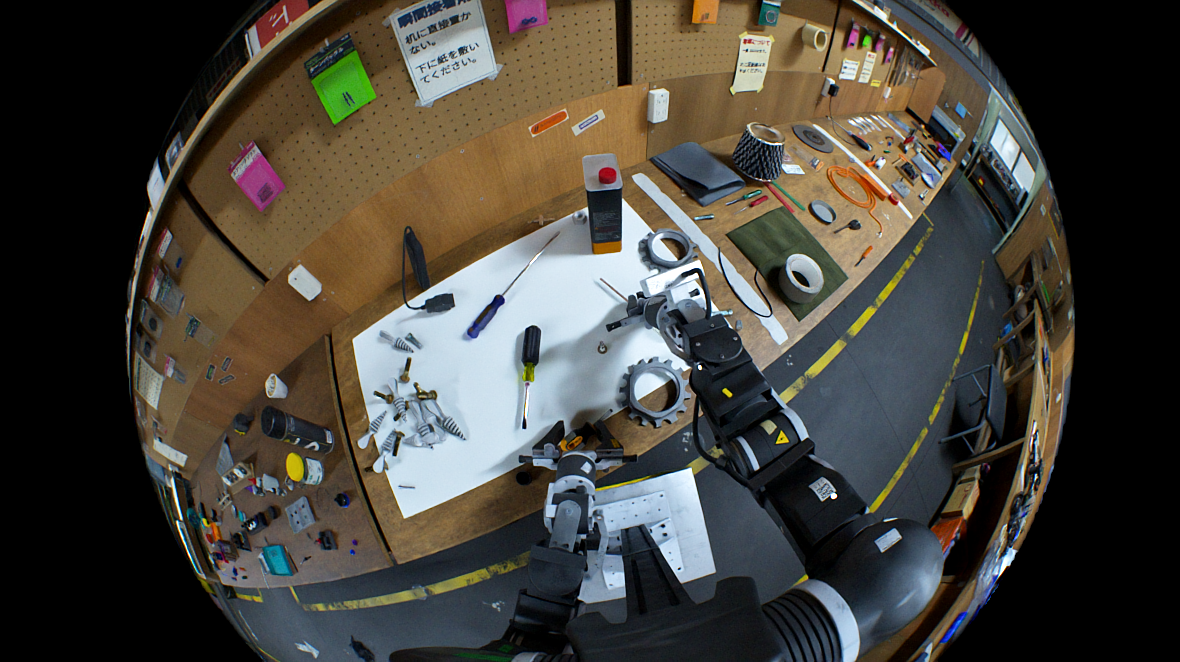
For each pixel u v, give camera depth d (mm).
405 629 878
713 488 1192
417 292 731
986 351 1248
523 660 124
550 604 290
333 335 697
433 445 579
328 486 530
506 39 416
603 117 684
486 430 591
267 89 193
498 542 1128
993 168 1558
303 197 414
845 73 823
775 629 110
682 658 104
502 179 698
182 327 269
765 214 778
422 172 564
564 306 691
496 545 1122
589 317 678
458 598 999
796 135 960
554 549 329
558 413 601
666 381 617
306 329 643
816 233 758
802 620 106
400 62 346
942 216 1852
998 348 1174
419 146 512
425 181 585
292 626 622
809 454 282
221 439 542
